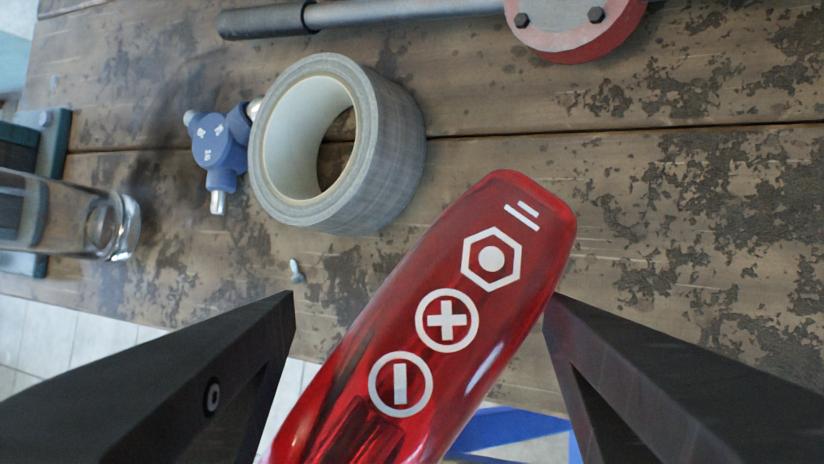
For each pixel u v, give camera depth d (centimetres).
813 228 29.9
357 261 44.9
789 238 30.4
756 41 32.3
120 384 9.1
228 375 10.9
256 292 50.1
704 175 32.9
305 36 50.7
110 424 8.0
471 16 39.9
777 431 7.7
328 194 40.3
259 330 12.3
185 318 54.5
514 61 39.9
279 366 13.7
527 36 35.8
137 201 60.6
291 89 43.5
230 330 11.6
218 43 56.8
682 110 33.9
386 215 42.7
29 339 236.4
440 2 39.9
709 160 32.8
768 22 32.1
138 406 8.5
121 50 65.5
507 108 39.8
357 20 44.2
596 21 33.3
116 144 63.8
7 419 8.0
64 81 71.3
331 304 45.7
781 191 30.8
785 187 30.8
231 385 11.1
